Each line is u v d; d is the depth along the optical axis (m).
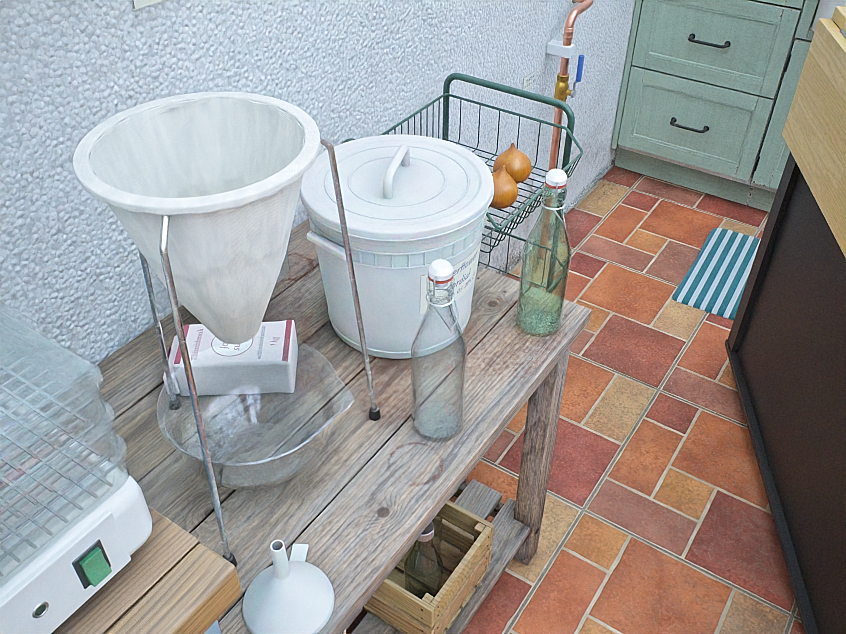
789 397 1.656
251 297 0.792
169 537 0.642
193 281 0.750
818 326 1.537
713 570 1.638
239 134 0.822
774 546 1.682
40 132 0.958
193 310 0.806
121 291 1.157
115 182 0.760
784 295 1.724
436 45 1.626
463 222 1.013
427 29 1.577
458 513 1.430
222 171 0.838
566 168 1.459
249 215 0.694
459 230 1.023
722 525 1.722
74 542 0.551
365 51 1.435
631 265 2.453
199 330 1.111
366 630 1.396
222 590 0.618
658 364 2.112
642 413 1.977
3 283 0.990
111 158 0.759
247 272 0.756
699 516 1.740
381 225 0.996
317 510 0.952
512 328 1.210
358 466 1.004
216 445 1.029
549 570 1.636
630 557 1.660
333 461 1.010
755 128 2.499
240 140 0.825
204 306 0.790
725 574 1.631
